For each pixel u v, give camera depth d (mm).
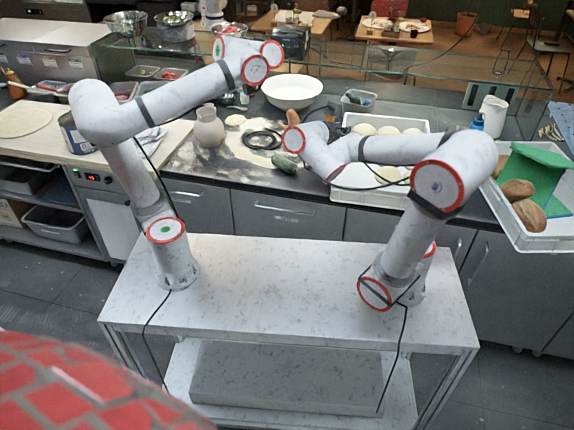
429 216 841
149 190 1223
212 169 1748
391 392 1785
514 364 2039
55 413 305
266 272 1364
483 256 1582
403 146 1001
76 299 2347
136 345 2123
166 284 1291
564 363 2040
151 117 947
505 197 1478
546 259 1565
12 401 306
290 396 1671
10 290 2393
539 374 1997
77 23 2460
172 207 1320
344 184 1514
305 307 1257
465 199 783
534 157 1432
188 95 963
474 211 1538
